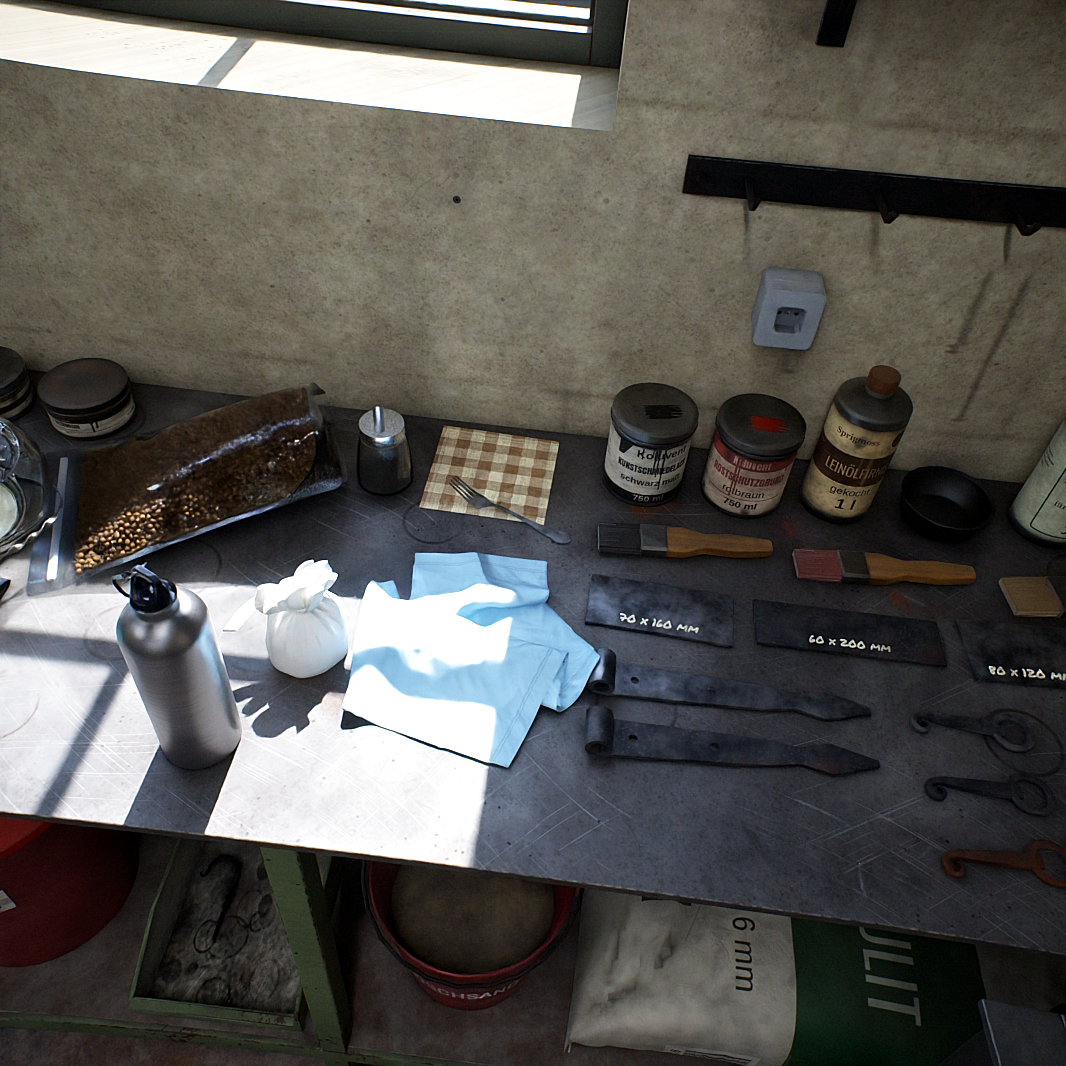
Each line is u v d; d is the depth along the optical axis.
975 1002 1.327
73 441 1.195
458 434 1.246
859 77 0.925
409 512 1.143
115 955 1.474
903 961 1.345
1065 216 0.995
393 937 1.255
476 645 0.994
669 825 0.883
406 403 1.272
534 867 0.848
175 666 0.780
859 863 0.870
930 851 0.882
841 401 1.075
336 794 0.885
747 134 0.973
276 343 1.225
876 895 0.850
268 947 1.488
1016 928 0.839
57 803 0.866
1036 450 1.219
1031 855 0.879
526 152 1.010
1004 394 1.164
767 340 1.085
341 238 1.107
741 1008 1.306
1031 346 1.113
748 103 0.952
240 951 1.481
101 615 1.012
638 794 0.903
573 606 1.056
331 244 1.114
